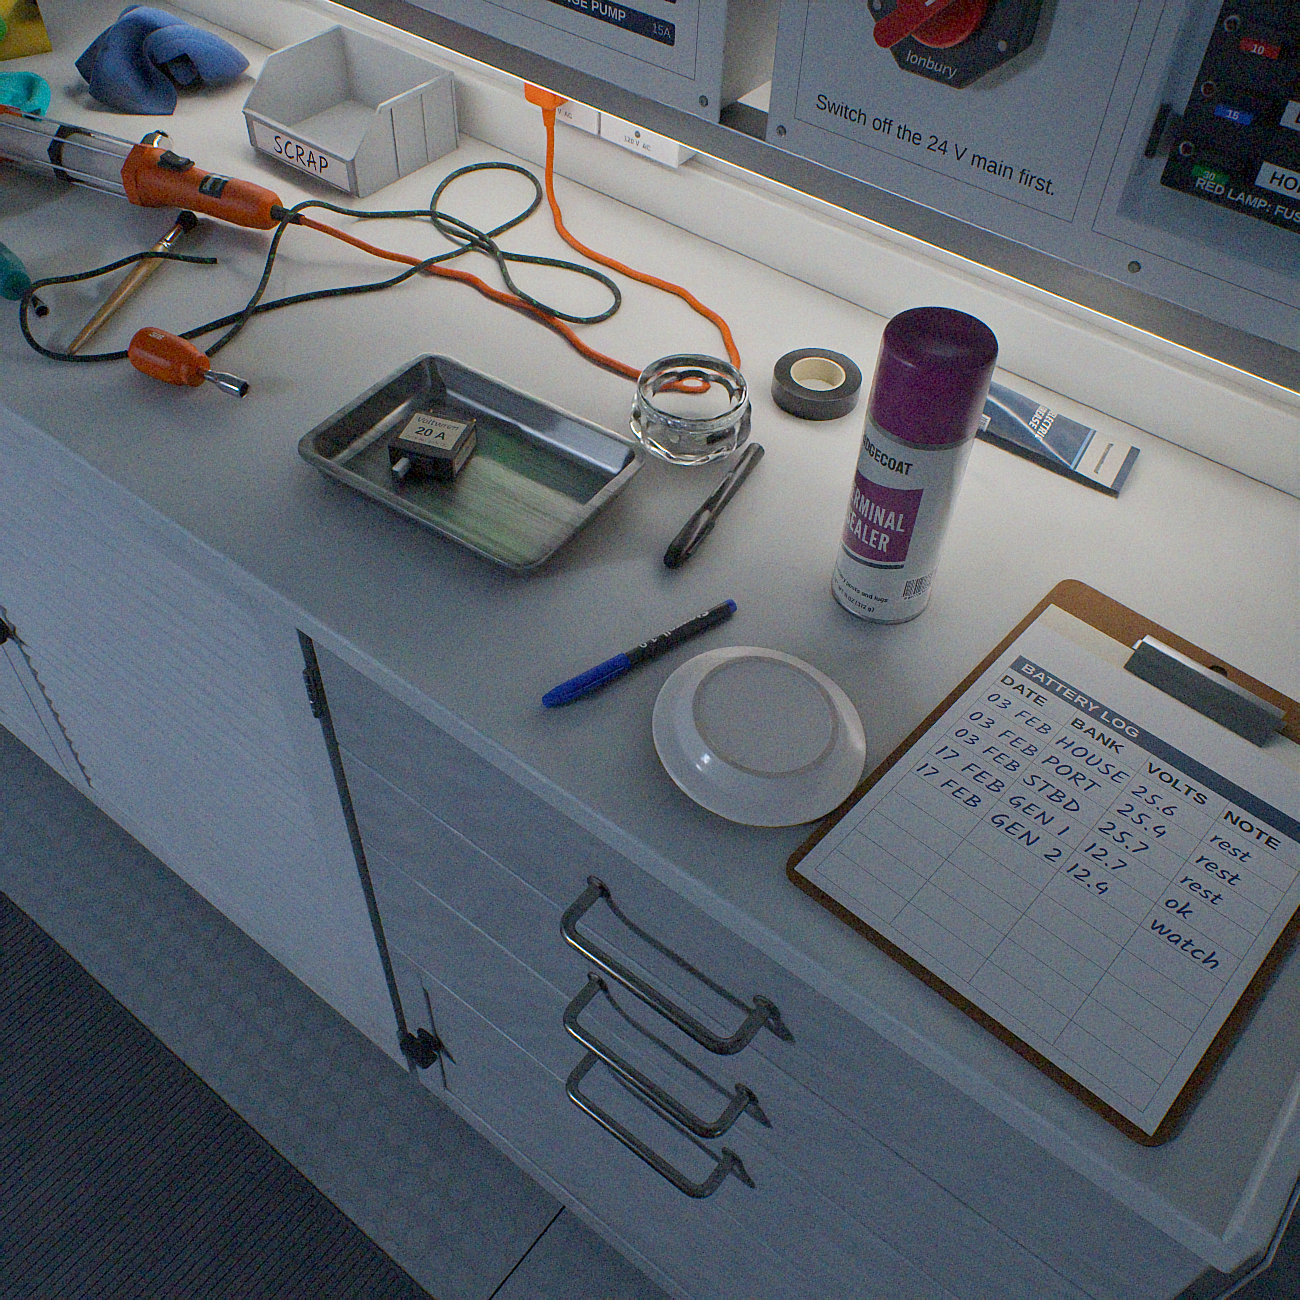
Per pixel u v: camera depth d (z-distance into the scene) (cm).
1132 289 78.2
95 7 141.9
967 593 85.1
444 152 121.8
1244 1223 56.5
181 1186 140.7
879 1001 65.4
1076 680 79.7
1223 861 71.2
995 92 75.9
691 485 91.5
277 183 117.8
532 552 85.9
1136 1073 62.8
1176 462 94.9
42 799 174.3
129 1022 153.0
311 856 119.7
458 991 113.8
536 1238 138.5
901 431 71.8
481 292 107.0
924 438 71.5
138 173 110.6
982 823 72.4
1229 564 87.7
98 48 128.3
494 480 90.6
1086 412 98.6
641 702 78.1
